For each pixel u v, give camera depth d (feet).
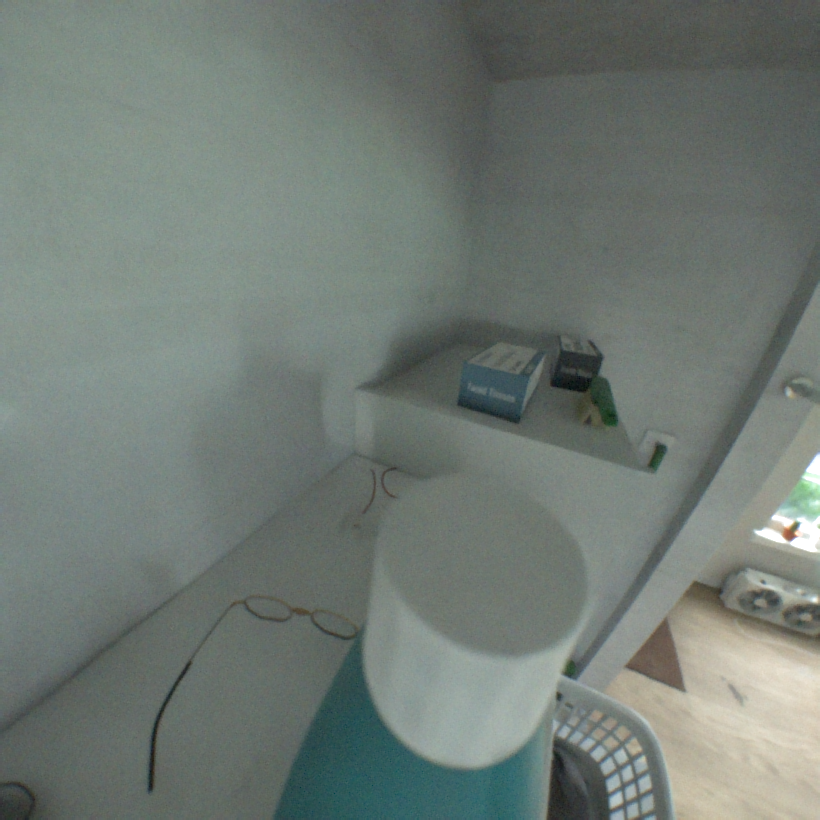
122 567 0.815
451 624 0.191
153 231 0.709
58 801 0.515
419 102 1.599
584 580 0.228
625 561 3.477
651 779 1.364
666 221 2.337
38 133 0.485
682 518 2.906
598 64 2.096
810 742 3.796
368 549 1.264
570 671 4.054
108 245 0.636
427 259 2.211
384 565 0.227
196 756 0.634
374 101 1.286
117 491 0.769
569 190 2.558
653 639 5.383
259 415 1.167
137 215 0.670
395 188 1.614
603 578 3.682
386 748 0.260
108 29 0.519
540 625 0.194
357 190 1.348
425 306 2.393
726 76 1.880
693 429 2.737
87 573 0.733
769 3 1.325
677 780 3.533
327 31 0.973
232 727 0.698
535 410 1.857
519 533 0.268
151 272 0.729
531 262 2.886
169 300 0.784
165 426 0.853
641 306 2.613
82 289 0.614
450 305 2.944
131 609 0.858
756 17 1.424
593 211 2.535
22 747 0.573
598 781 1.695
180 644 0.853
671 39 1.728
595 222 2.556
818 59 1.575
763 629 5.557
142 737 0.645
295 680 0.815
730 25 1.519
